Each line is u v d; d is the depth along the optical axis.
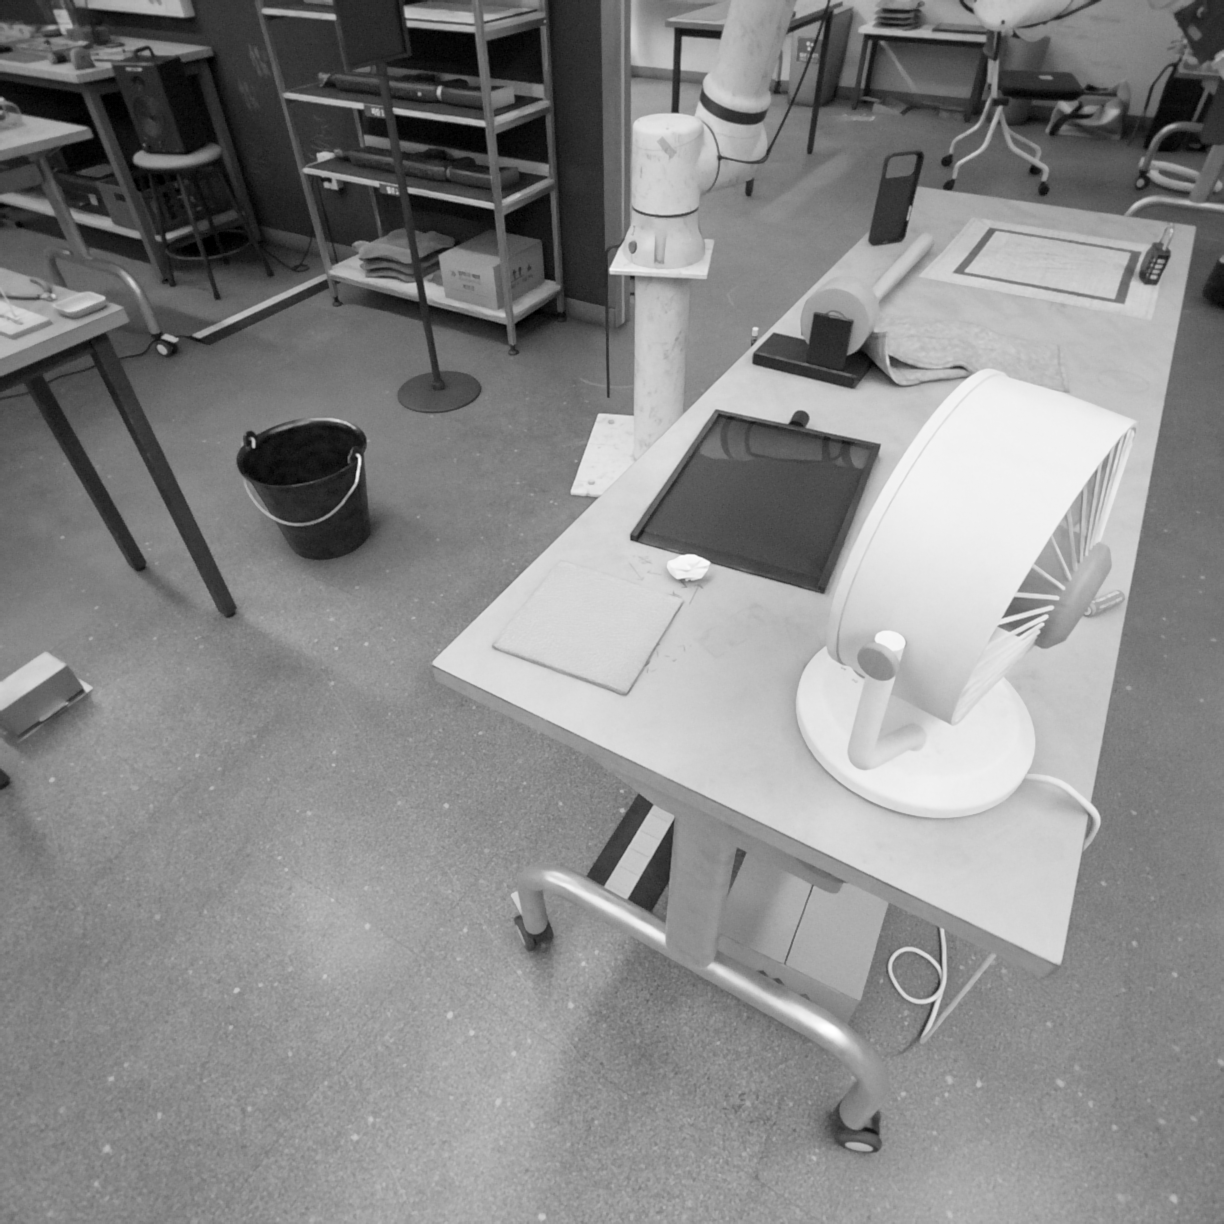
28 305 1.405
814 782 0.692
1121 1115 1.128
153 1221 1.054
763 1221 1.046
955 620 0.496
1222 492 2.201
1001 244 1.609
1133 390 1.178
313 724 1.654
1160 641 1.795
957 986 1.258
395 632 1.846
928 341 1.223
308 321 3.084
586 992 1.259
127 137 3.775
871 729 0.562
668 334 2.013
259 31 3.017
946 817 0.660
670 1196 1.067
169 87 2.854
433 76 2.666
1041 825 0.659
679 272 1.854
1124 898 1.360
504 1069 1.181
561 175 2.737
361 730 1.641
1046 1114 1.130
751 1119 1.130
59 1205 1.068
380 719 1.661
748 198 4.098
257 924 1.346
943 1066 1.176
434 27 2.257
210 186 3.455
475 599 1.924
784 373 1.230
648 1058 1.189
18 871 1.422
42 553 2.073
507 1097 1.154
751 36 1.629
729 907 1.191
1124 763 1.559
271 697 1.708
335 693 1.714
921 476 0.504
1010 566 0.473
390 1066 1.186
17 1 3.596
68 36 3.268
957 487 0.492
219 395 2.669
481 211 2.997
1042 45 4.798
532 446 2.416
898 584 0.514
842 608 0.550
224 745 1.618
